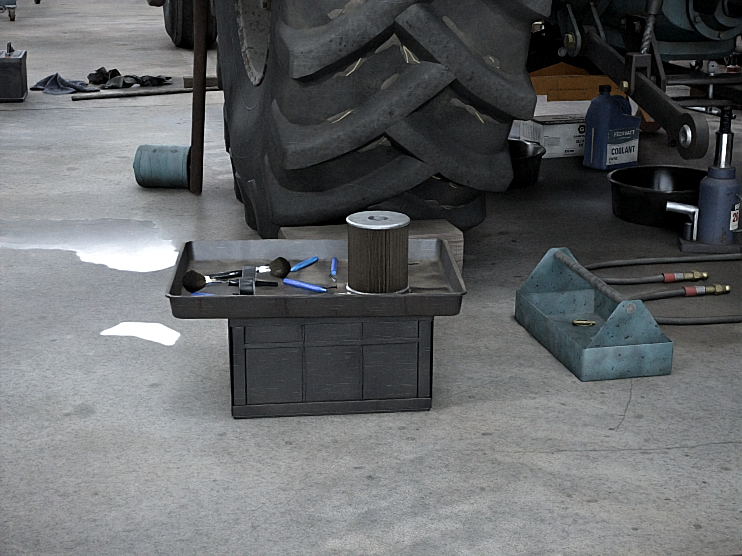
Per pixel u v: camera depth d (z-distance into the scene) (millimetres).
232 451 2444
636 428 2558
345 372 2591
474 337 3070
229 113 4145
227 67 4214
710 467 2387
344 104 3132
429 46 3024
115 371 2844
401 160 3274
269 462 2399
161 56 8092
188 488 2293
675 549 2090
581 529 2154
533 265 3657
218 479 2329
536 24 9480
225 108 4290
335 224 3567
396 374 2606
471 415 2617
